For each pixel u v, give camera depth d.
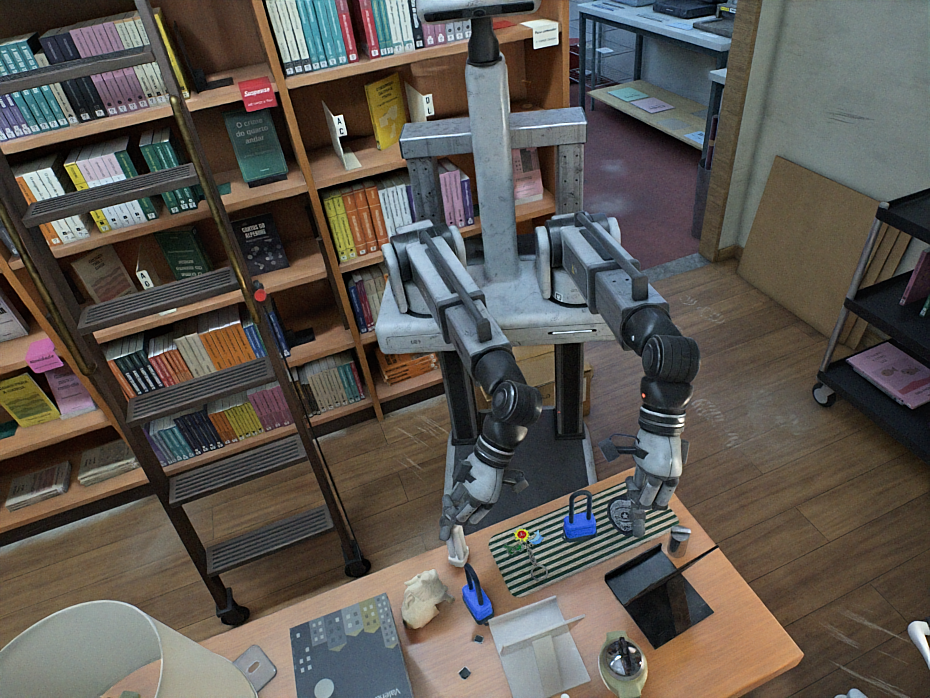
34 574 2.046
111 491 2.160
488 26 1.060
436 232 1.263
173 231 1.851
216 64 1.745
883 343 2.256
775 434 2.181
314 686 0.832
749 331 2.641
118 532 2.152
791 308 2.704
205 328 1.980
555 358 1.794
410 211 1.993
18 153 1.685
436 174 1.414
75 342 1.349
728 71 2.560
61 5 1.529
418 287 1.220
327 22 1.567
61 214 1.245
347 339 2.189
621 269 0.984
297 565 1.974
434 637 0.955
